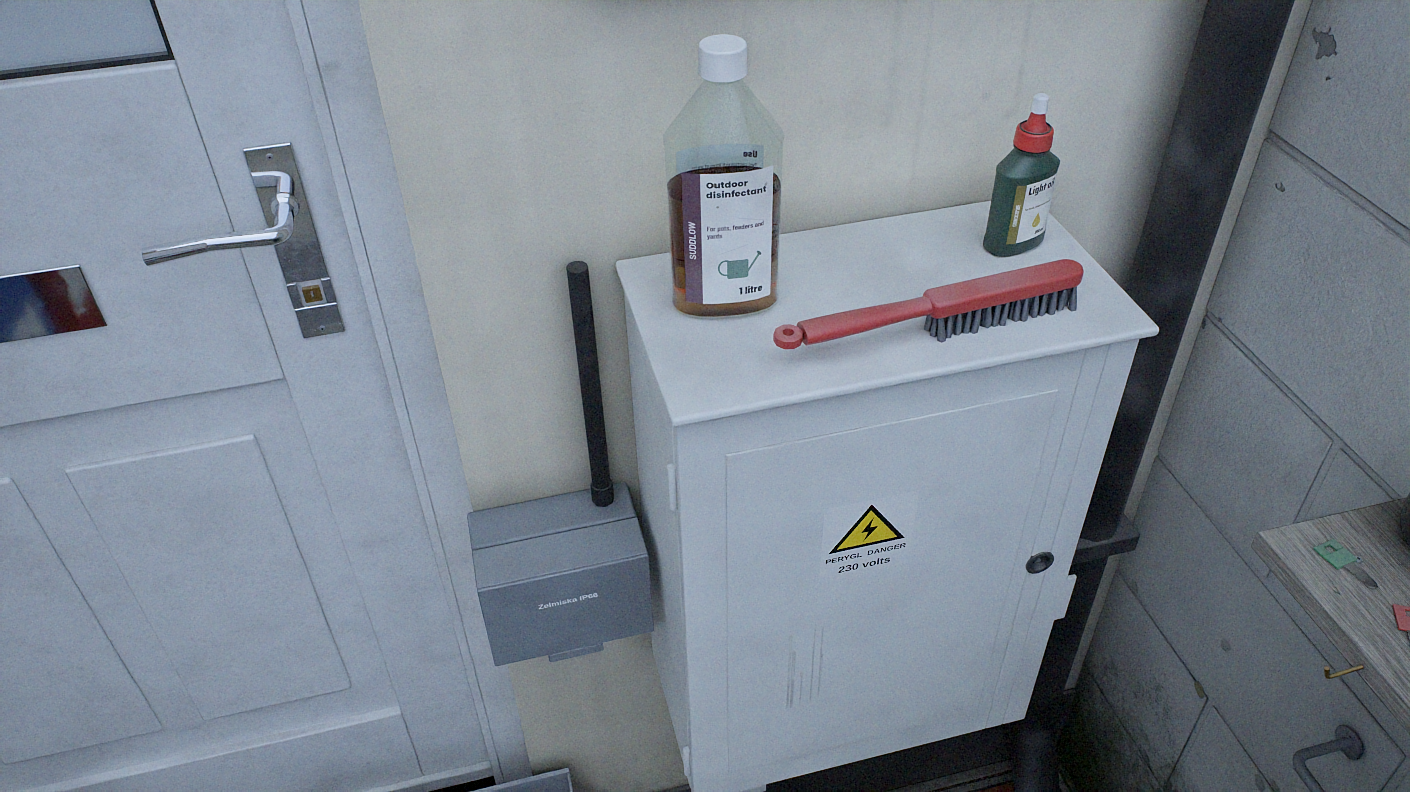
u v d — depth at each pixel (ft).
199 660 4.472
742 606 3.408
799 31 3.026
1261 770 4.350
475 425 3.617
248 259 3.398
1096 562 4.570
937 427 3.113
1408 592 2.902
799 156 3.279
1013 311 3.047
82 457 3.747
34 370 3.452
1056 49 3.271
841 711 3.945
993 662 4.016
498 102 2.936
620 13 2.867
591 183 3.160
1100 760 5.615
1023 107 3.372
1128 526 4.535
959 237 3.394
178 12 2.902
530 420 3.663
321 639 4.576
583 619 3.807
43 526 3.887
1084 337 3.007
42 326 3.351
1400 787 3.625
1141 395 3.963
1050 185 3.201
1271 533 3.066
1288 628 4.027
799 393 2.856
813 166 3.314
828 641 3.646
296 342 3.628
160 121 3.067
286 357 3.655
